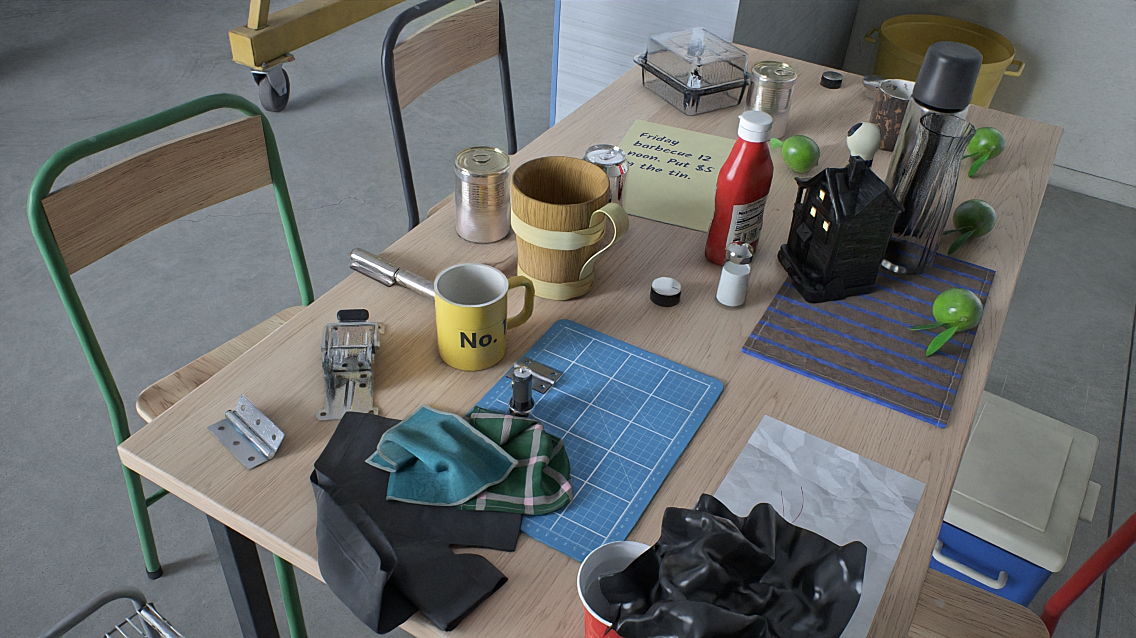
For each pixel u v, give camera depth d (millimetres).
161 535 1715
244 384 993
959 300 1090
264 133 1403
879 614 808
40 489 1784
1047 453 1622
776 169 1439
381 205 2664
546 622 784
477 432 928
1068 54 2764
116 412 1349
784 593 682
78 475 1817
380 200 2685
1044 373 2230
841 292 1159
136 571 1651
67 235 1215
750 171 1134
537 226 1069
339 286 1139
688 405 1001
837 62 3024
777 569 705
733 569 670
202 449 916
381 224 2585
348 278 1153
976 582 1572
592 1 2081
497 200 1195
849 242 1120
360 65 3423
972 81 1166
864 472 941
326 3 3063
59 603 1592
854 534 876
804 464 945
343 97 3204
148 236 2477
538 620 785
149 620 1210
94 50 3398
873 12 2985
